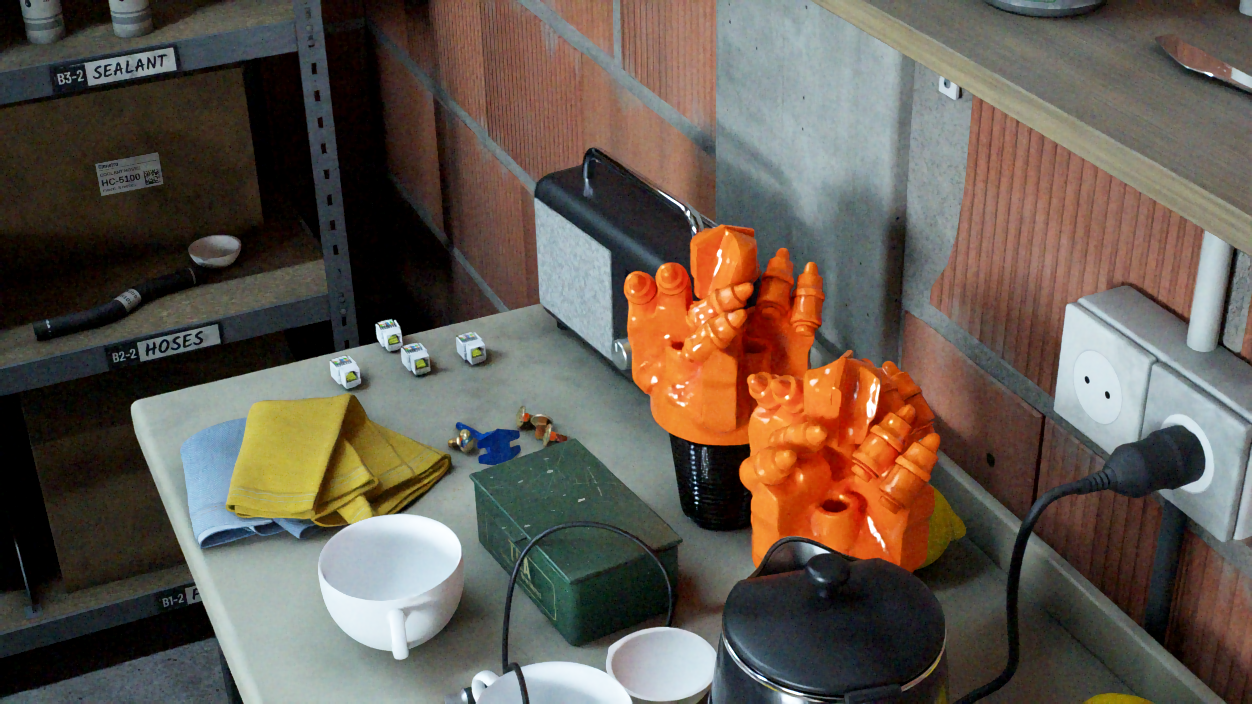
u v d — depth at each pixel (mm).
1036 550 1246
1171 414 1048
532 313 1657
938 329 1382
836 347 1504
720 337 1212
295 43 2229
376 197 2921
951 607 1261
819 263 1497
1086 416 1131
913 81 1324
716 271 1256
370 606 1180
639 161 1867
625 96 1862
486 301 2515
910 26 949
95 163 2446
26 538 2645
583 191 1526
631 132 1869
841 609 910
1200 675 1175
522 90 2159
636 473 1420
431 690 1196
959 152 1296
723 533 1346
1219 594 1136
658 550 1229
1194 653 1176
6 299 2429
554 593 1230
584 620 1222
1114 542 1232
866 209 1400
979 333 1331
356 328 2461
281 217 2636
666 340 1282
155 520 2526
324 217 2359
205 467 1394
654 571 1237
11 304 2416
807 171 1477
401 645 1166
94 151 2437
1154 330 1087
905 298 1413
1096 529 1249
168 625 2653
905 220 1384
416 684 1202
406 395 1533
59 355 2289
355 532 1257
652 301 1282
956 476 1327
